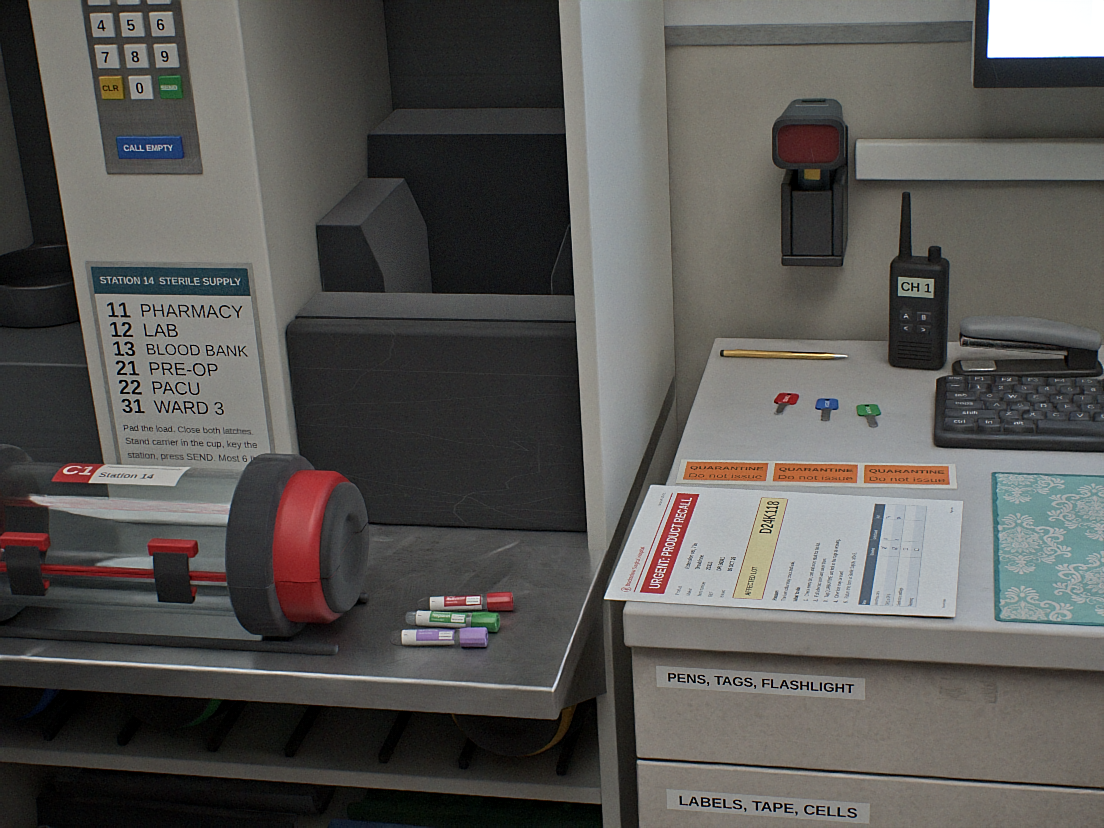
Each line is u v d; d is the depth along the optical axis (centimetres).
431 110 201.3
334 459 175.5
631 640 152.6
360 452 174.7
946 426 177.2
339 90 185.1
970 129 195.7
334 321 171.3
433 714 195.3
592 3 156.2
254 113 162.8
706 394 192.2
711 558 158.9
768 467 174.9
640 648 155.1
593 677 169.2
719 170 202.8
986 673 149.6
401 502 175.9
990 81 178.7
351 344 170.4
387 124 196.7
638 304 183.6
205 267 168.5
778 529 163.1
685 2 196.5
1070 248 198.5
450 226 193.4
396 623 160.0
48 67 163.9
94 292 171.8
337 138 184.9
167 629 161.3
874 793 156.0
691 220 205.6
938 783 154.5
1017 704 150.1
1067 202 196.6
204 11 159.1
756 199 203.2
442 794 221.1
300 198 174.9
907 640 147.6
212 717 195.6
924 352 193.9
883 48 194.2
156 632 160.9
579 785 181.9
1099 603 148.2
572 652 154.9
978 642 146.4
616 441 173.5
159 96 162.7
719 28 196.5
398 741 190.9
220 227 166.7
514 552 170.9
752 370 197.5
